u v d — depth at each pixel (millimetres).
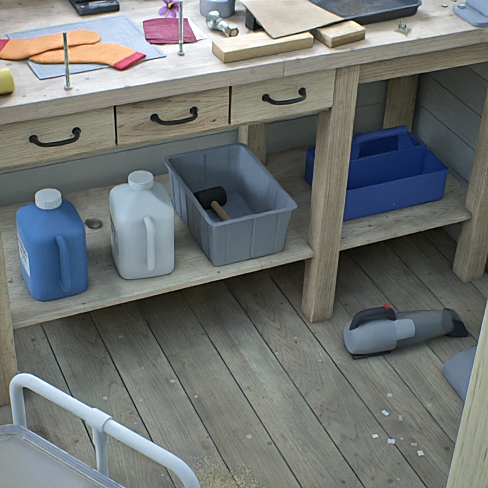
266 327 3068
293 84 2572
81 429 2708
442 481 2609
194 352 2967
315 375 2908
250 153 3084
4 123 2271
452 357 2911
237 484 2580
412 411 2807
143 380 2866
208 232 2842
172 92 2404
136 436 1626
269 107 2580
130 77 2384
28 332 3011
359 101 3466
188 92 2422
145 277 2830
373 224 3088
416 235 3483
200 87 2428
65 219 2659
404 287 3249
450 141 3362
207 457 2645
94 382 2852
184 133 2518
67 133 2385
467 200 3161
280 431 2728
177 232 3017
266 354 2971
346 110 2694
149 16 2665
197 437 2700
